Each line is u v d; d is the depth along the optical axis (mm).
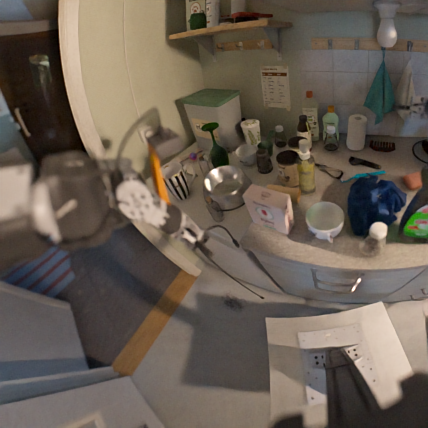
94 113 310
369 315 267
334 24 742
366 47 727
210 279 572
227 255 430
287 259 299
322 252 317
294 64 824
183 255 555
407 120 775
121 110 452
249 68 877
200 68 939
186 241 168
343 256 303
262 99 909
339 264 283
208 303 373
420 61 701
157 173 165
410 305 407
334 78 796
